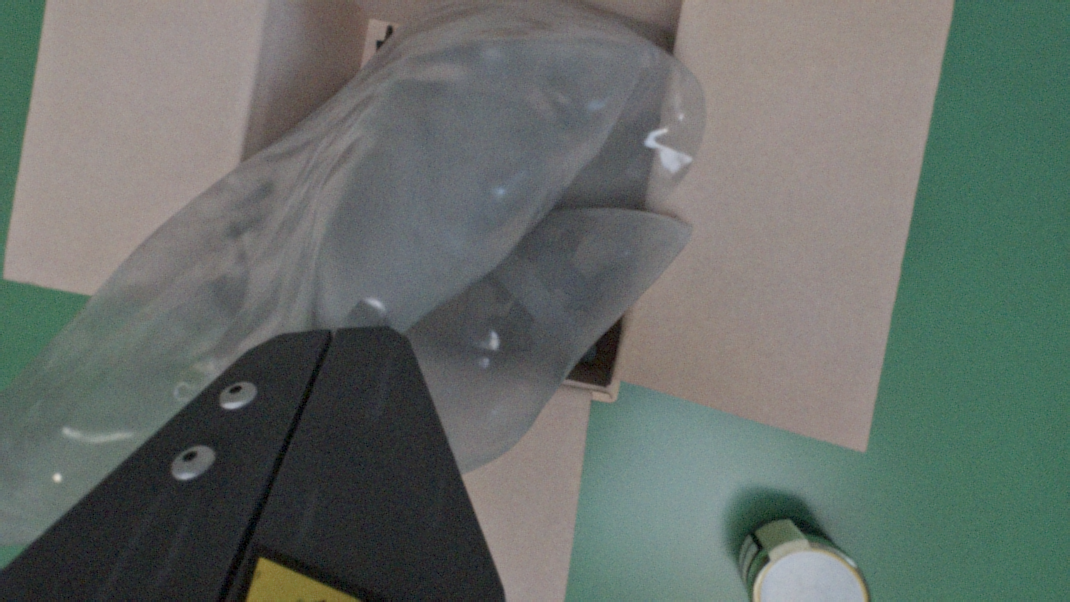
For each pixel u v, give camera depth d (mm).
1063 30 271
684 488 292
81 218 223
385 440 97
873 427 281
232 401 106
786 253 196
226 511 87
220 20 227
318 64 270
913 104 183
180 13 225
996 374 274
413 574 77
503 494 209
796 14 199
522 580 199
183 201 228
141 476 94
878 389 280
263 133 240
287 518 85
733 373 200
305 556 80
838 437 187
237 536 84
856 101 190
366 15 307
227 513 87
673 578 292
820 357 190
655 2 239
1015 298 273
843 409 186
